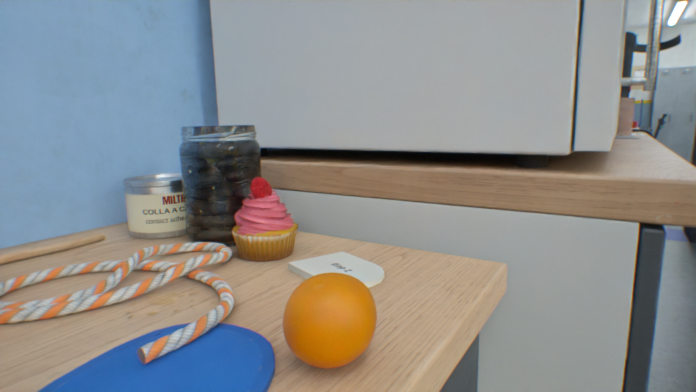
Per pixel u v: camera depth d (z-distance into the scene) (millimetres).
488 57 427
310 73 546
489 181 431
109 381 214
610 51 373
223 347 245
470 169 444
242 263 404
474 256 452
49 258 430
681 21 7439
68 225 531
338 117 534
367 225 518
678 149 7612
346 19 506
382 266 389
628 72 1495
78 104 530
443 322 279
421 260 404
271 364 227
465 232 453
